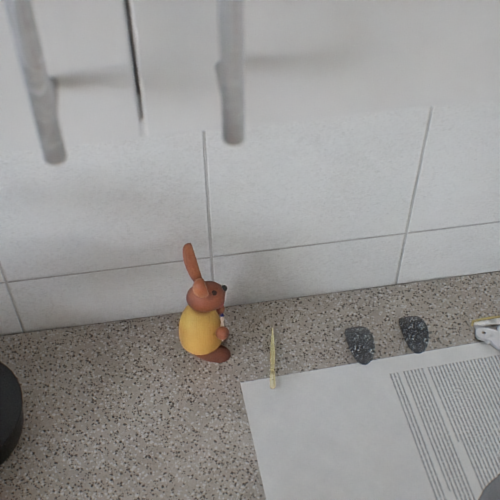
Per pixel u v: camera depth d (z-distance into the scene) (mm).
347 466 931
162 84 444
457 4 437
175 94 451
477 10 442
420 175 964
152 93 448
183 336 1002
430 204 1005
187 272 1026
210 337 996
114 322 1069
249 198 946
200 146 875
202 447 948
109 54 425
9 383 953
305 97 467
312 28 433
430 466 931
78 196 900
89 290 1021
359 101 476
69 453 943
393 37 446
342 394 995
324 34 437
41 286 1000
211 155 887
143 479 921
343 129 891
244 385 1004
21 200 891
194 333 988
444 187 987
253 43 434
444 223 1037
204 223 965
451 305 1088
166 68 437
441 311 1081
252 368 1021
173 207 937
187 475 924
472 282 1114
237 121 416
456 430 962
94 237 952
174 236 973
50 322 1055
